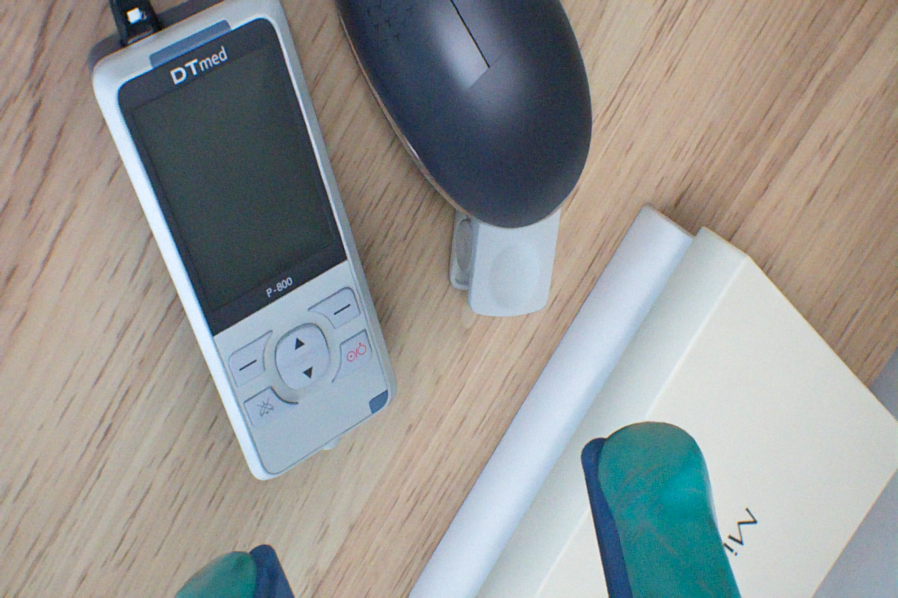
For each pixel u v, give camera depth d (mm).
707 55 360
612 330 354
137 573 332
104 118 280
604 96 347
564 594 332
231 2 261
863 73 393
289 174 276
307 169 278
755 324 327
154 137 258
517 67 264
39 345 294
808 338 340
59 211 284
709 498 99
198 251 273
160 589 337
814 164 399
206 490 332
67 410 304
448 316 350
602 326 359
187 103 259
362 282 300
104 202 288
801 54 377
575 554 328
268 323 288
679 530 95
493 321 359
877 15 386
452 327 352
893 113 407
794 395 346
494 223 289
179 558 337
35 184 279
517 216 284
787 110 384
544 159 274
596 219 363
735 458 345
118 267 296
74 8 269
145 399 313
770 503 360
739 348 328
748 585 370
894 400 463
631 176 363
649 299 346
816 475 365
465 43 261
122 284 298
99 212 288
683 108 363
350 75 306
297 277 287
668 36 350
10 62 267
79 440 308
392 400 320
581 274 369
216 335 283
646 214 366
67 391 302
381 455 358
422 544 379
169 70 254
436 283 343
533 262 330
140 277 299
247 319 285
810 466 362
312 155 277
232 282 280
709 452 338
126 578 331
